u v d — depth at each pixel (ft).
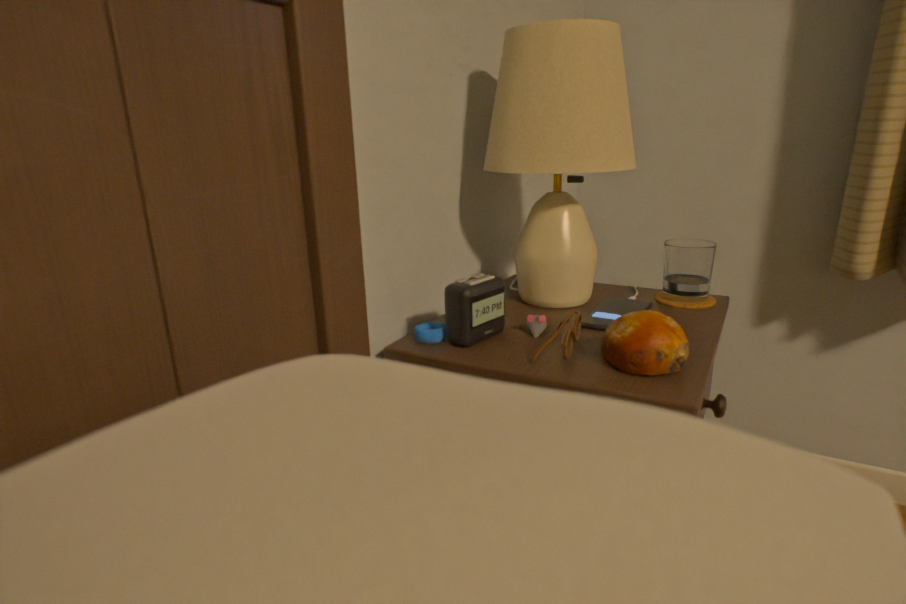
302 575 0.525
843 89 3.889
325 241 1.874
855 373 4.319
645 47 4.403
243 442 0.828
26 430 1.193
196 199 1.483
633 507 0.639
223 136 1.533
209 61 1.469
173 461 0.774
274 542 0.571
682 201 4.577
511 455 0.731
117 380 1.354
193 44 1.424
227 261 1.593
